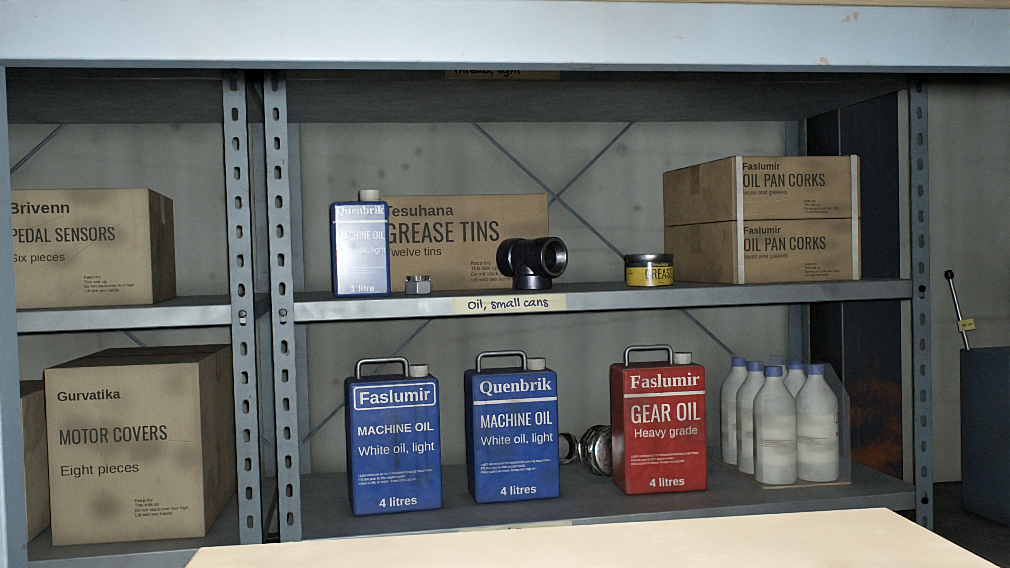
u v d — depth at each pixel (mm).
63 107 1743
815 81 1704
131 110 1799
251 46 547
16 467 546
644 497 1775
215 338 2024
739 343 2233
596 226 2164
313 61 555
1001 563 1732
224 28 544
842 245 1807
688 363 1833
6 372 535
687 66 601
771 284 1714
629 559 426
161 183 1996
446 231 1851
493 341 2129
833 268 1804
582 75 1628
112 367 1571
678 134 2192
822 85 1737
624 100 1845
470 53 569
